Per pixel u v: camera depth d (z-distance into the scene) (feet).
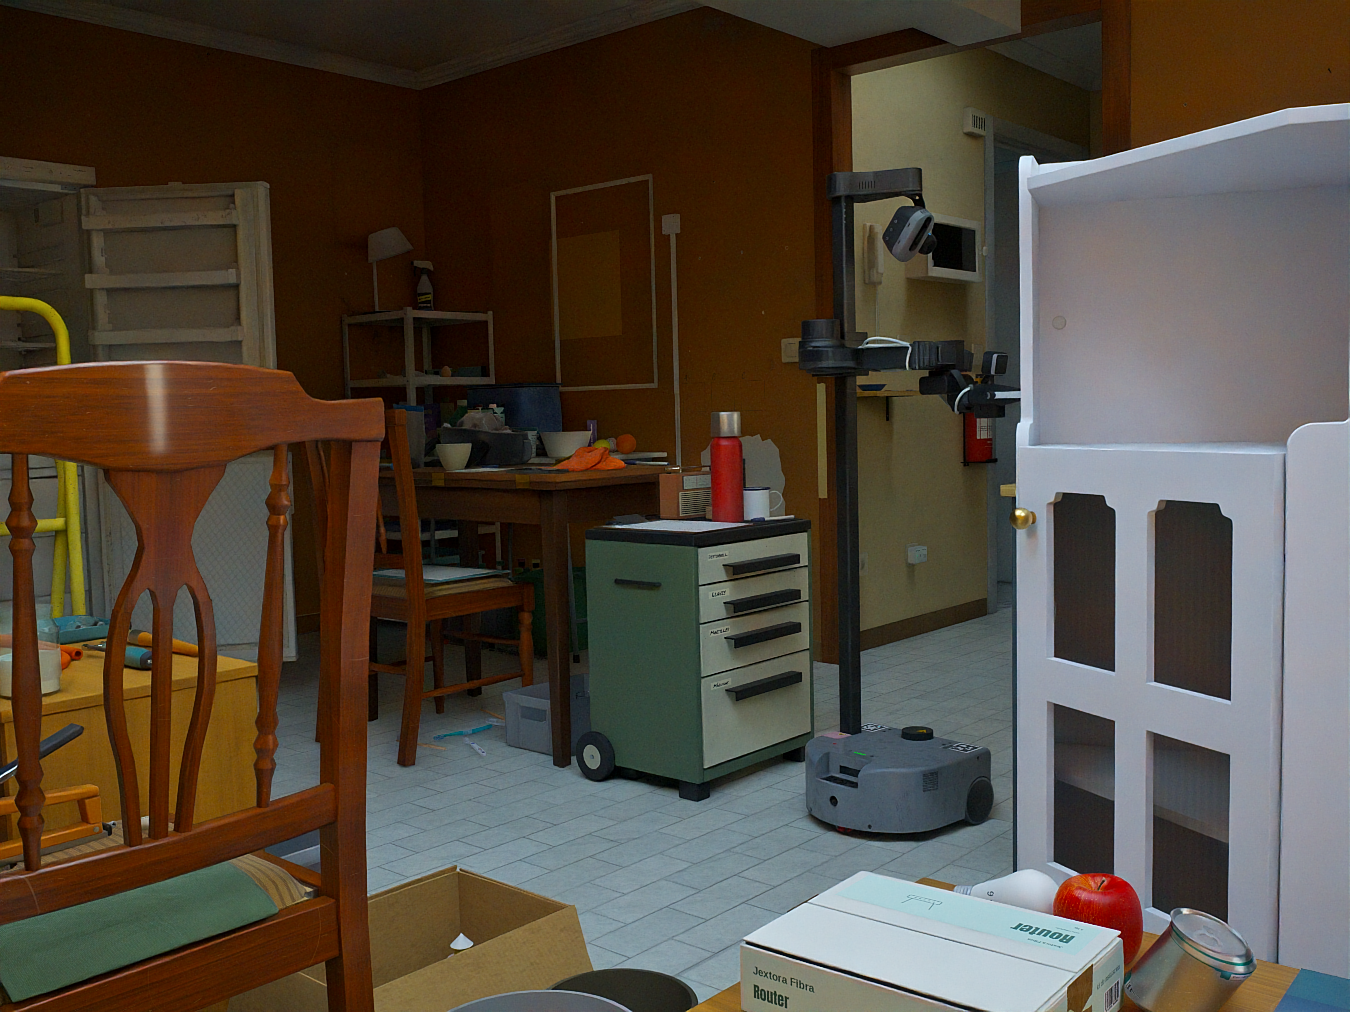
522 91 17.418
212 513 13.439
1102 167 4.502
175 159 16.061
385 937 5.791
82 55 15.134
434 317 17.238
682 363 15.890
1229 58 11.384
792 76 14.495
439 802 9.800
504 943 5.257
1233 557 4.002
